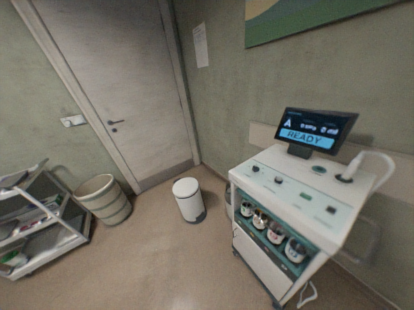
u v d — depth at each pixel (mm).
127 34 1168
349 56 516
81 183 1403
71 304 945
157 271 1052
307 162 594
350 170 452
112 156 1455
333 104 610
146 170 1770
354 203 402
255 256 749
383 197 597
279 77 752
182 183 1280
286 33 630
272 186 498
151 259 1130
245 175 569
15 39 876
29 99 1002
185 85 1637
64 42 991
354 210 383
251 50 822
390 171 366
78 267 1143
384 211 613
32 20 877
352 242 785
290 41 647
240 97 1042
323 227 354
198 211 1327
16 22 856
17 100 972
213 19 959
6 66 895
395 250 637
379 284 755
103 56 1135
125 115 1393
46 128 1108
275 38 675
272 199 449
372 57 474
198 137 2023
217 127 1481
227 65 1021
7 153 1040
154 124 1599
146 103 1463
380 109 506
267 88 835
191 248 1166
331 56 555
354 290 844
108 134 1369
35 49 934
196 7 1044
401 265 641
